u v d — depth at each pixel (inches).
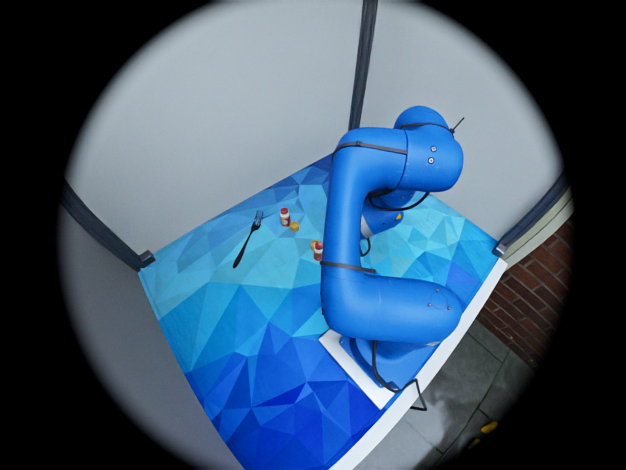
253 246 24.79
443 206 28.58
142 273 22.65
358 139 10.72
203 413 15.60
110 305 13.73
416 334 9.66
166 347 17.93
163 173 19.39
